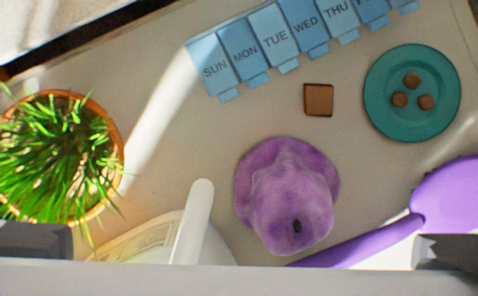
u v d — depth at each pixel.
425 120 0.748
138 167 0.760
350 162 0.761
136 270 0.072
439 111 0.746
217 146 0.757
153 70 0.745
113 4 0.637
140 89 0.748
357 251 0.734
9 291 0.065
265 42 0.715
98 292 0.066
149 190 0.764
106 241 0.772
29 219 0.626
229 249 0.765
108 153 0.685
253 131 0.755
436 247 0.116
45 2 0.635
